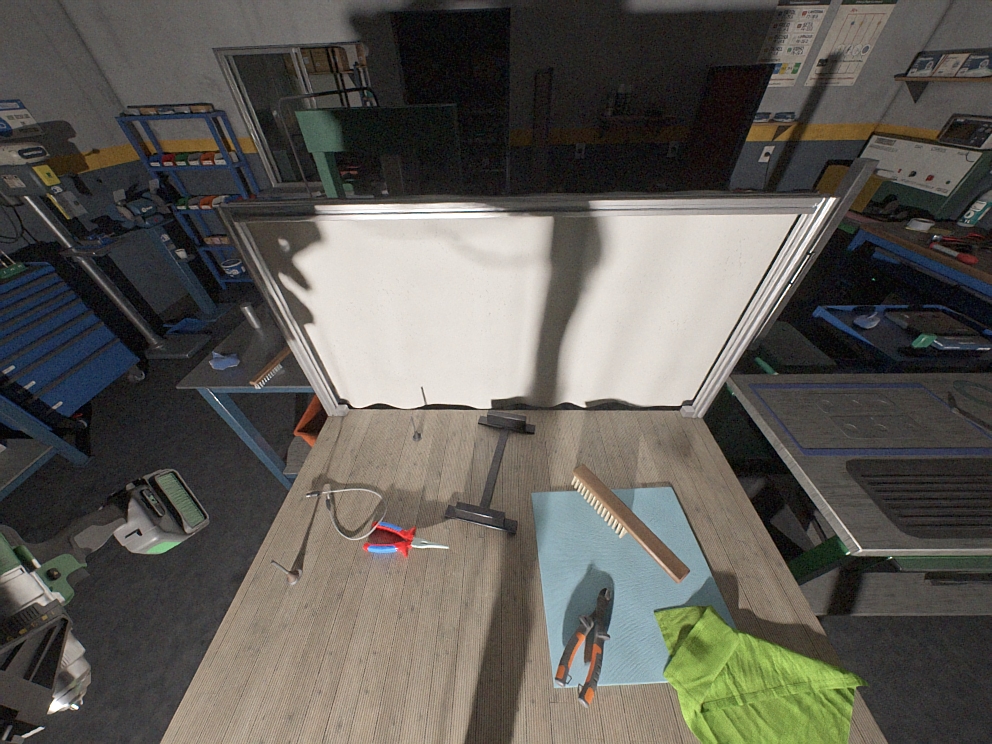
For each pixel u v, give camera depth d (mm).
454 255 742
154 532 424
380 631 639
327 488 869
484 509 767
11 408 1671
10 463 1742
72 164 2430
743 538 752
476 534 773
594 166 3019
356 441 981
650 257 730
